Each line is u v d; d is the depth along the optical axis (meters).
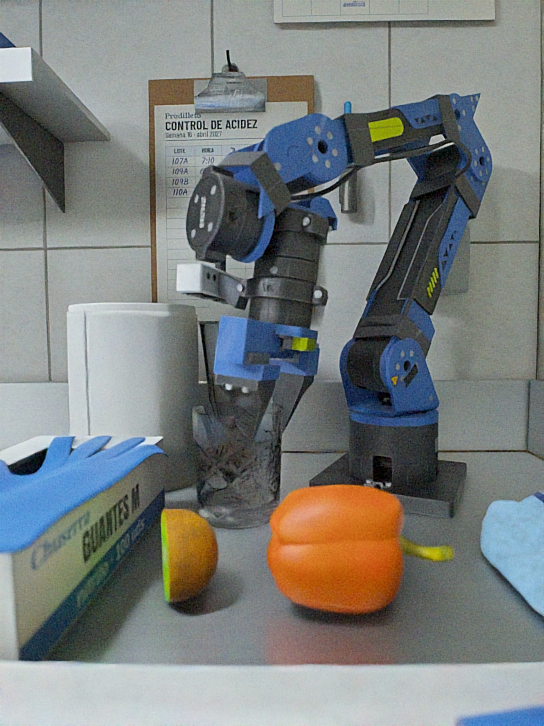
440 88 0.644
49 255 0.677
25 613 0.226
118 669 0.207
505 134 0.646
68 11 0.653
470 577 0.323
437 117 0.480
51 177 0.626
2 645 0.219
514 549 0.339
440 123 0.486
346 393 0.514
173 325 0.500
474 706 0.202
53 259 0.677
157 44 0.652
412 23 0.640
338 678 0.206
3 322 0.685
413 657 0.244
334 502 0.275
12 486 0.325
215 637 0.263
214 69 0.652
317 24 0.643
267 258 0.398
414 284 0.468
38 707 0.204
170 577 0.276
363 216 0.660
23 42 0.657
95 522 0.305
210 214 0.358
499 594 0.301
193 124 0.645
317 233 0.388
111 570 0.329
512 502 0.372
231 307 0.658
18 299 0.682
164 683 0.206
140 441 0.430
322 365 0.675
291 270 0.393
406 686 0.205
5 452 0.397
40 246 0.675
